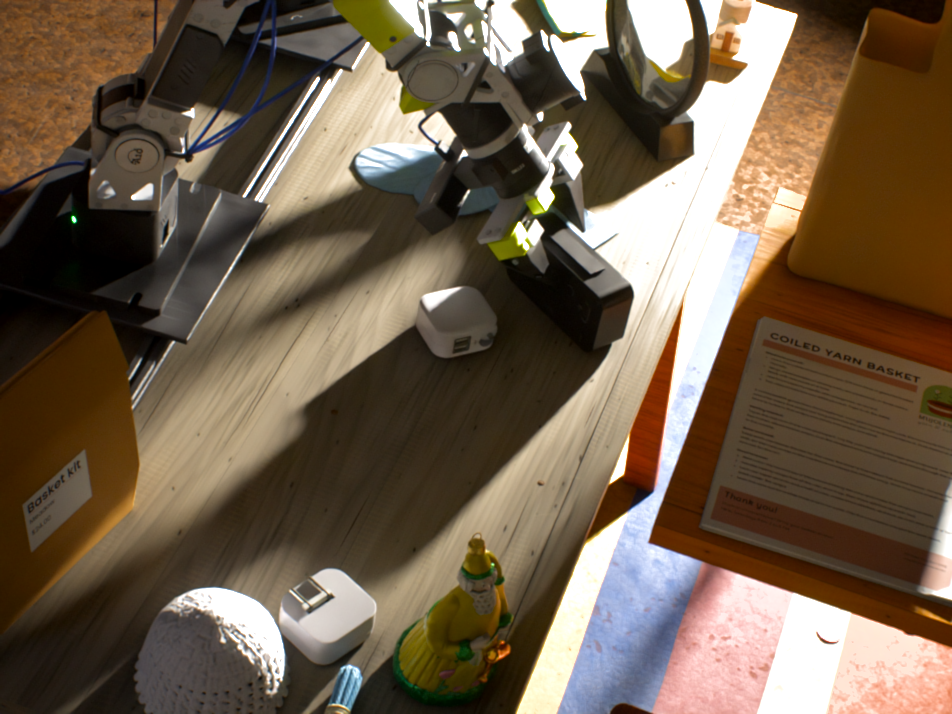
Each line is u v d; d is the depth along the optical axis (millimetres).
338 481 1589
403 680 1433
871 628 2512
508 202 1690
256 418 1629
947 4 1695
